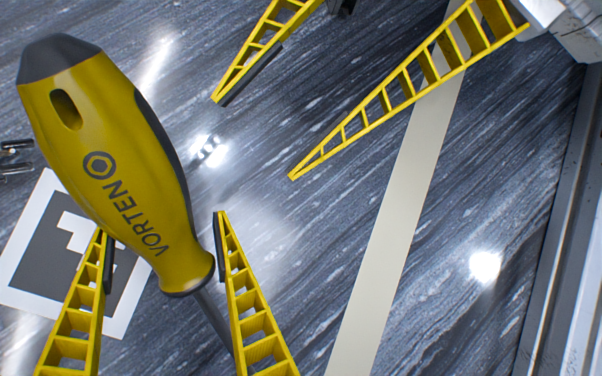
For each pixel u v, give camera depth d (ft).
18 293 0.756
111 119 0.427
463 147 1.050
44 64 0.400
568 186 1.085
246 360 0.470
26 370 0.749
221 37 0.902
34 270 0.766
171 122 0.857
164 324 0.820
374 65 1.000
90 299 0.494
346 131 0.965
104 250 0.527
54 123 0.412
